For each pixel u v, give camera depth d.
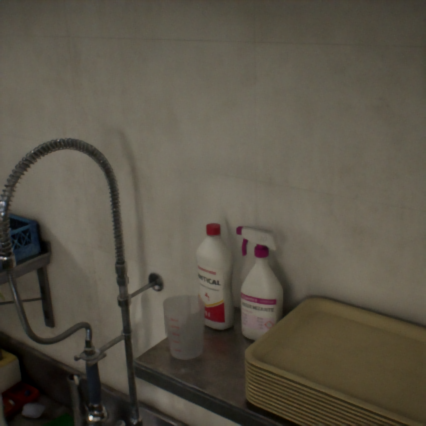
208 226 1.374
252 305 1.353
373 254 1.258
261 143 1.342
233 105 1.356
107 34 1.522
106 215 1.739
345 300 1.334
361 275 1.290
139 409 1.890
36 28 1.677
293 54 1.229
